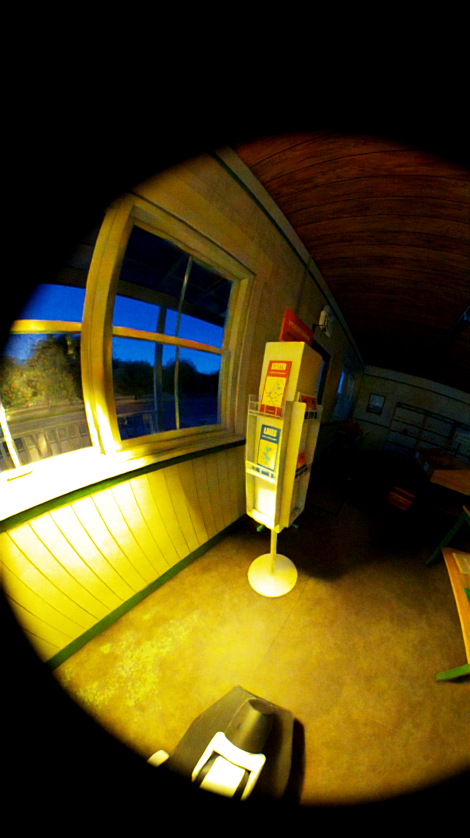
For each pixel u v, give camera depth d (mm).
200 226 270
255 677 499
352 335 2699
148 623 520
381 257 811
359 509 2237
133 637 408
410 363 3294
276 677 523
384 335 2350
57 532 227
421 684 493
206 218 259
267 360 526
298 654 662
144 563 644
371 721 341
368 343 2900
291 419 565
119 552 501
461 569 1030
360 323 2154
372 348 3115
